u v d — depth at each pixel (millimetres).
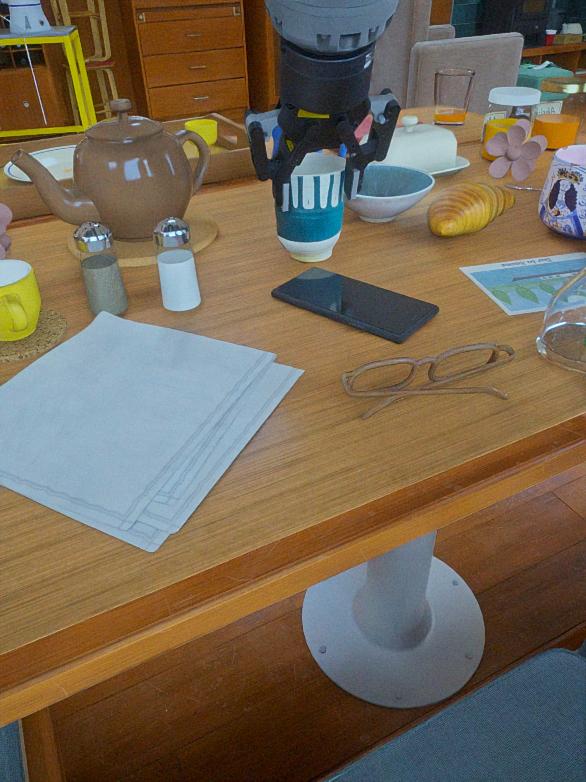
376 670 1027
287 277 624
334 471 390
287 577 332
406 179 765
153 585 323
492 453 401
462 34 5352
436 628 1084
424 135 844
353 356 499
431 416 433
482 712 535
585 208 640
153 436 417
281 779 904
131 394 456
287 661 1054
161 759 931
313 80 453
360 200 686
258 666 1048
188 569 331
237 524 356
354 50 444
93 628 304
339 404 447
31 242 720
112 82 3980
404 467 391
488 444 407
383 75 3526
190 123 925
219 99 4372
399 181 770
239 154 884
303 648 1072
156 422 429
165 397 453
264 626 1110
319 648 1063
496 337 517
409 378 447
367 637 1069
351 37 419
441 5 5140
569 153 690
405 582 968
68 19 3645
